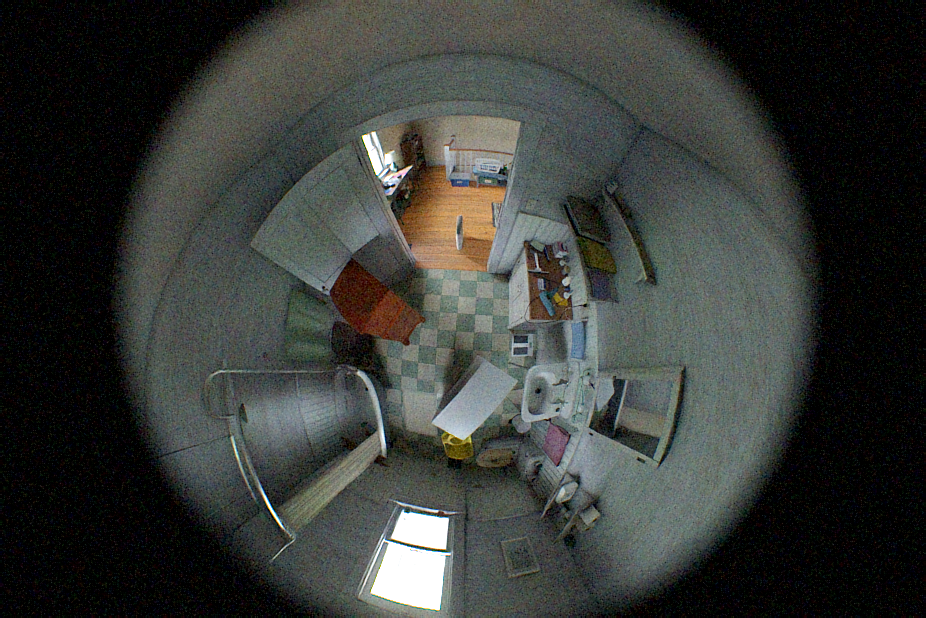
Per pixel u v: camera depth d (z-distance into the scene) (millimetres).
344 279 1080
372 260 1527
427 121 1792
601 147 318
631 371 398
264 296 415
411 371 1879
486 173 2458
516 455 1166
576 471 382
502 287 2230
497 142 2454
